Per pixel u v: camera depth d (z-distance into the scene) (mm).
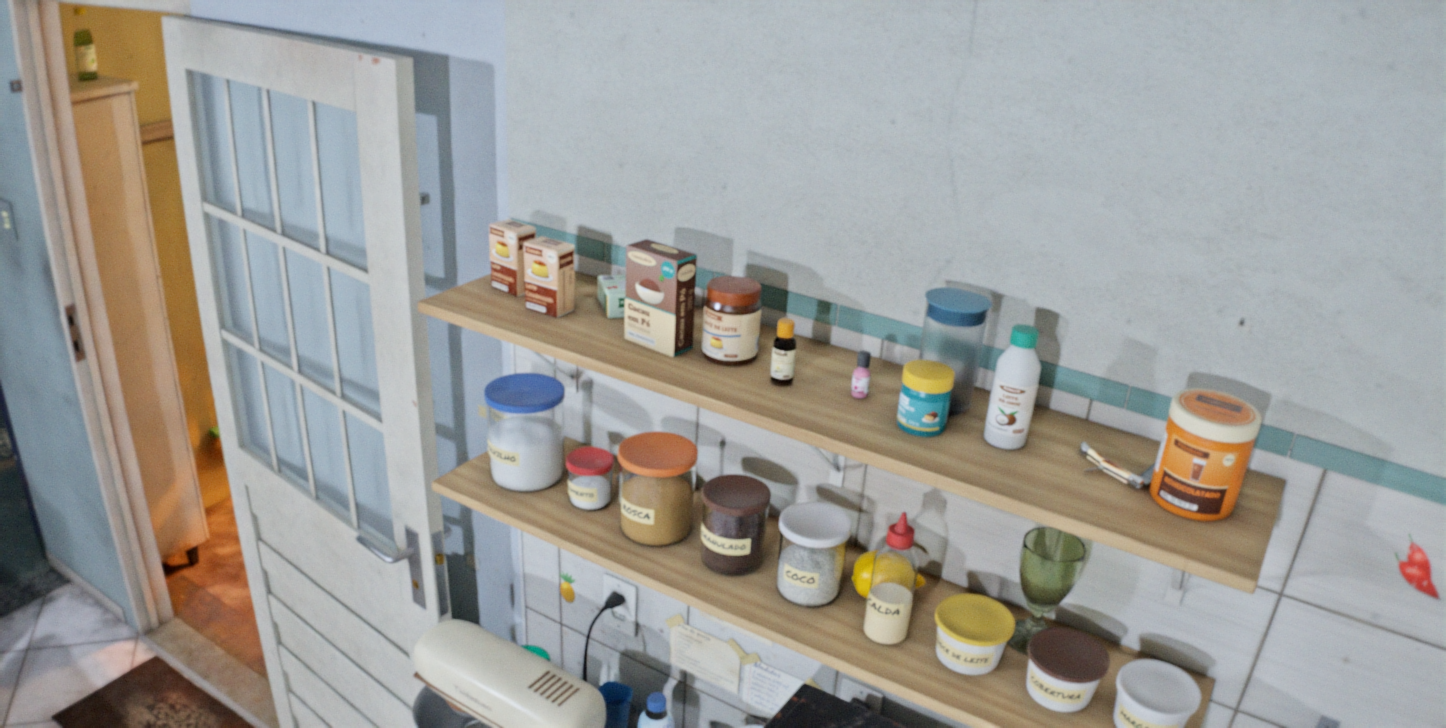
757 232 1552
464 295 1642
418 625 2152
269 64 1842
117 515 3251
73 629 3440
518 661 1712
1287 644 1337
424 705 1846
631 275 1476
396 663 2298
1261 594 1334
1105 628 1478
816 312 1546
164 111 3525
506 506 1703
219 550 3924
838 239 1485
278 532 2515
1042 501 1189
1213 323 1249
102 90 2969
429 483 1957
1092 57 1213
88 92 2932
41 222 2806
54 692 3159
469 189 1833
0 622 3427
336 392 2073
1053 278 1339
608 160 1649
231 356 2371
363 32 1837
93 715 3081
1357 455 1206
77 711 3086
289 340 2299
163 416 3509
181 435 3594
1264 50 1108
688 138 1556
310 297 2199
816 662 1798
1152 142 1212
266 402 2304
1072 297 1335
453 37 1728
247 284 2185
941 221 1393
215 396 2465
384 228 1762
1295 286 1181
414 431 1908
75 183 2827
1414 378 1142
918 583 1516
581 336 1525
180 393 3546
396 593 2169
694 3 1468
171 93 2138
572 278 1581
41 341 3079
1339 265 1146
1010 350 1255
